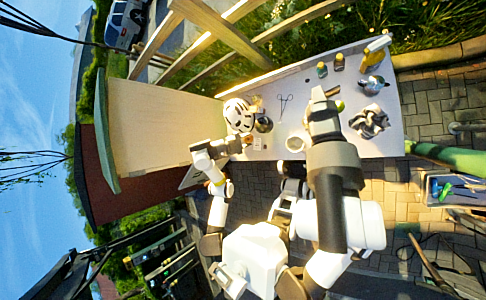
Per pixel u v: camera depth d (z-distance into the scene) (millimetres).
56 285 1358
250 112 860
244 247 497
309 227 192
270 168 1805
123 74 6320
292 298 341
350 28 1084
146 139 644
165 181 1686
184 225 3429
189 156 844
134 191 1378
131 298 9676
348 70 581
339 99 615
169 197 1704
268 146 857
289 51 1357
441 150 468
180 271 2998
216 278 382
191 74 2226
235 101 860
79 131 986
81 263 1530
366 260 1202
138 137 614
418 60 830
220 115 1110
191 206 3094
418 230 938
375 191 1163
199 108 940
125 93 573
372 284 1148
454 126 763
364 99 557
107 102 521
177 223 3685
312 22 1184
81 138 1011
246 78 1675
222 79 1984
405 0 738
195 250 3221
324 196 163
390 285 1042
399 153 496
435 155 500
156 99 698
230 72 1812
